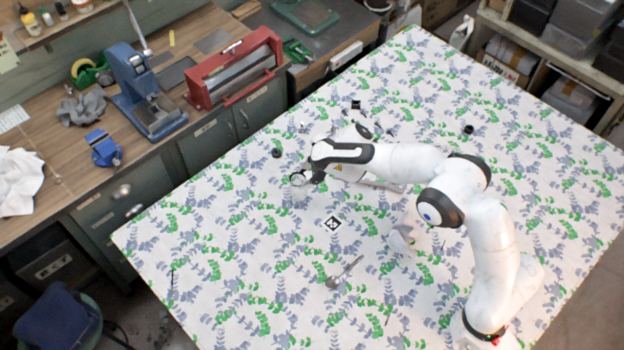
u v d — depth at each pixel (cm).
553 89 253.7
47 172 176.8
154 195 203.4
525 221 178.1
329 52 228.2
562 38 225.5
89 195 173.9
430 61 225.9
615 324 231.6
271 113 228.0
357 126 148.9
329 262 168.8
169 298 161.4
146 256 169.9
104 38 205.9
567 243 173.0
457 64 224.8
